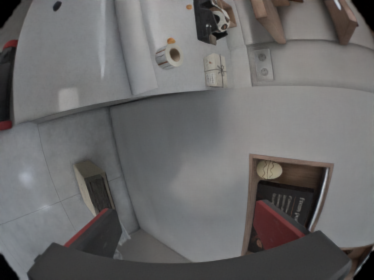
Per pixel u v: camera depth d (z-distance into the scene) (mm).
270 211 80
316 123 398
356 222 298
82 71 305
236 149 619
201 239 913
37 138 830
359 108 276
